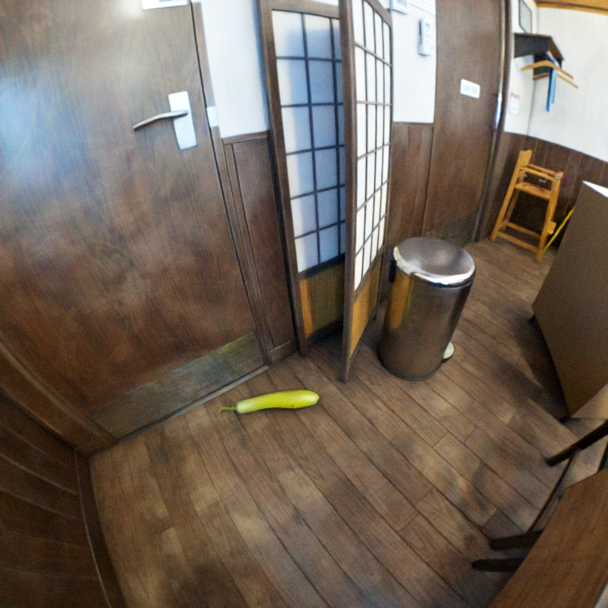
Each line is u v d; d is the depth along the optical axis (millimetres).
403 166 1009
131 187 529
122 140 459
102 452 836
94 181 468
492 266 1657
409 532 613
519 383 956
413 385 1036
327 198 842
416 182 1109
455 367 1076
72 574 336
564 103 1207
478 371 1042
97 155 442
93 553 468
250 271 865
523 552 461
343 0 308
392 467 791
